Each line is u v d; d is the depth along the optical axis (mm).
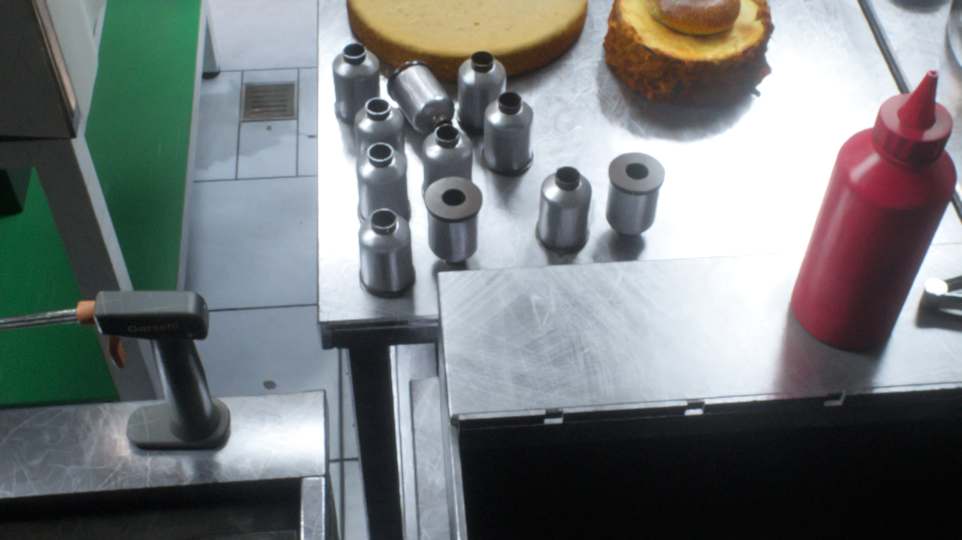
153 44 2317
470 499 901
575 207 1047
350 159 1161
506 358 849
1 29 1197
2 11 1181
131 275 1943
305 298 2222
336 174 1148
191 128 2187
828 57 1271
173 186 2073
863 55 1273
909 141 728
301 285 2242
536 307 879
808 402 826
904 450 902
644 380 838
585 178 1064
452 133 1092
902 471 925
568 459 870
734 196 1137
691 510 940
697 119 1205
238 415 1005
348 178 1145
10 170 1974
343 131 1187
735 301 886
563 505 920
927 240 780
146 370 1671
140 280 1936
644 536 925
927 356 856
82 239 1464
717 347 858
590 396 829
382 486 1279
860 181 756
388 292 1048
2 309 1894
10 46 1213
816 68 1259
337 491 1962
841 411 839
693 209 1125
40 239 1990
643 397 829
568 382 836
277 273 2260
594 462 877
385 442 1216
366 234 1014
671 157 1170
